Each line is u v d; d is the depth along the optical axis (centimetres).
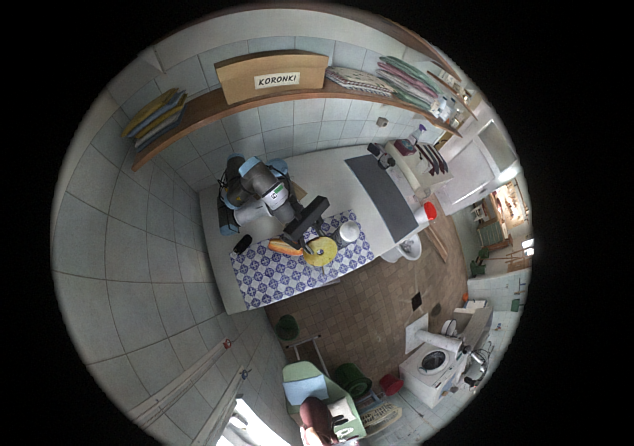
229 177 39.3
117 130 12.8
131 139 20.9
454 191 132.0
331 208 71.2
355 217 70.2
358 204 72.0
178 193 55.0
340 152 80.2
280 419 39.7
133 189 25.6
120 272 17.4
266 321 127.1
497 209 86.4
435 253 152.7
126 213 22.5
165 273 34.9
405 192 75.1
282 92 24.6
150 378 10.9
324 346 130.5
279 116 51.1
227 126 46.6
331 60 25.3
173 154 44.7
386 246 67.2
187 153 48.8
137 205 27.5
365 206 71.8
